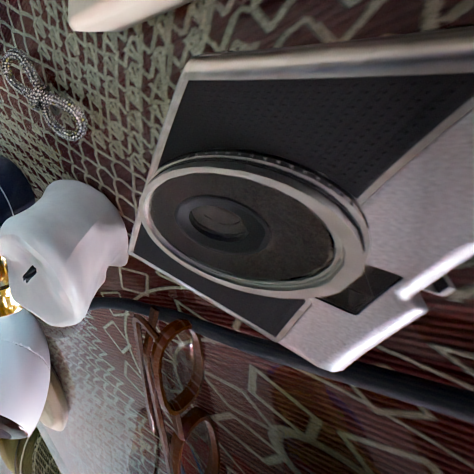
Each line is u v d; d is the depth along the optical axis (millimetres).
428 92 65
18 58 155
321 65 72
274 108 78
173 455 162
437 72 64
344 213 71
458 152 67
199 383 163
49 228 129
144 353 159
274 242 80
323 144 75
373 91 68
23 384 243
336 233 69
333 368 96
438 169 69
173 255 100
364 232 73
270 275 84
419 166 70
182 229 95
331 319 90
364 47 70
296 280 80
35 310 151
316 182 74
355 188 75
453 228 71
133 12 85
